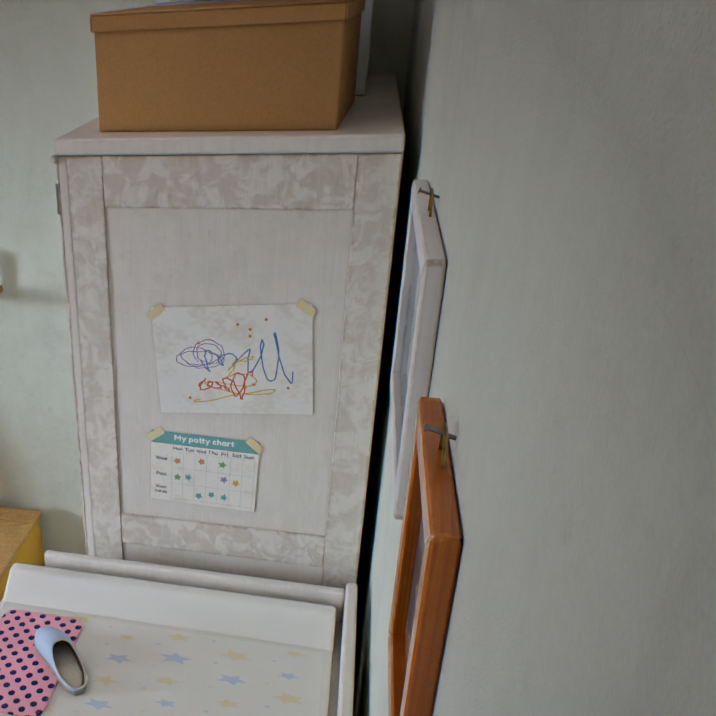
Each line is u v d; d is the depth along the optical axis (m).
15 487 2.807
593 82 0.304
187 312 1.421
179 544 1.652
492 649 0.394
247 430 1.496
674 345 0.207
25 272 2.425
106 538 1.697
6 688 1.399
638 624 0.214
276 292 1.363
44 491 2.780
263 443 1.499
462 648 0.477
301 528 1.559
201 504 1.595
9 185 2.315
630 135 0.256
